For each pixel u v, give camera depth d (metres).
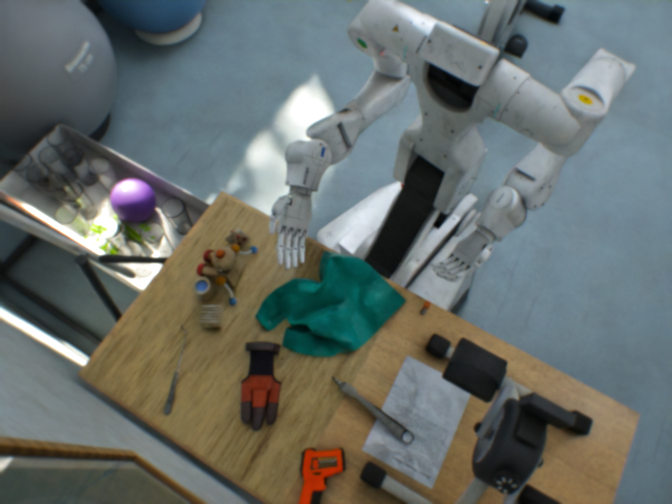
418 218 1.412
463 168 1.166
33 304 2.003
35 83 1.792
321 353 1.183
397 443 1.103
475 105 0.937
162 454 0.959
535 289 2.058
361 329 1.210
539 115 0.864
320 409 1.132
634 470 1.755
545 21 2.766
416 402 1.142
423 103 1.056
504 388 0.887
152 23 2.395
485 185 2.278
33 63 1.766
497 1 2.159
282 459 1.085
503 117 0.909
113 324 1.971
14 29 1.719
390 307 1.225
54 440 0.586
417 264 1.617
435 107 1.036
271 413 1.105
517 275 2.085
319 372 1.169
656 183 2.298
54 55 1.806
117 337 1.198
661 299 2.044
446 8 2.798
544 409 0.781
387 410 1.134
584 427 1.082
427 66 0.972
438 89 0.993
